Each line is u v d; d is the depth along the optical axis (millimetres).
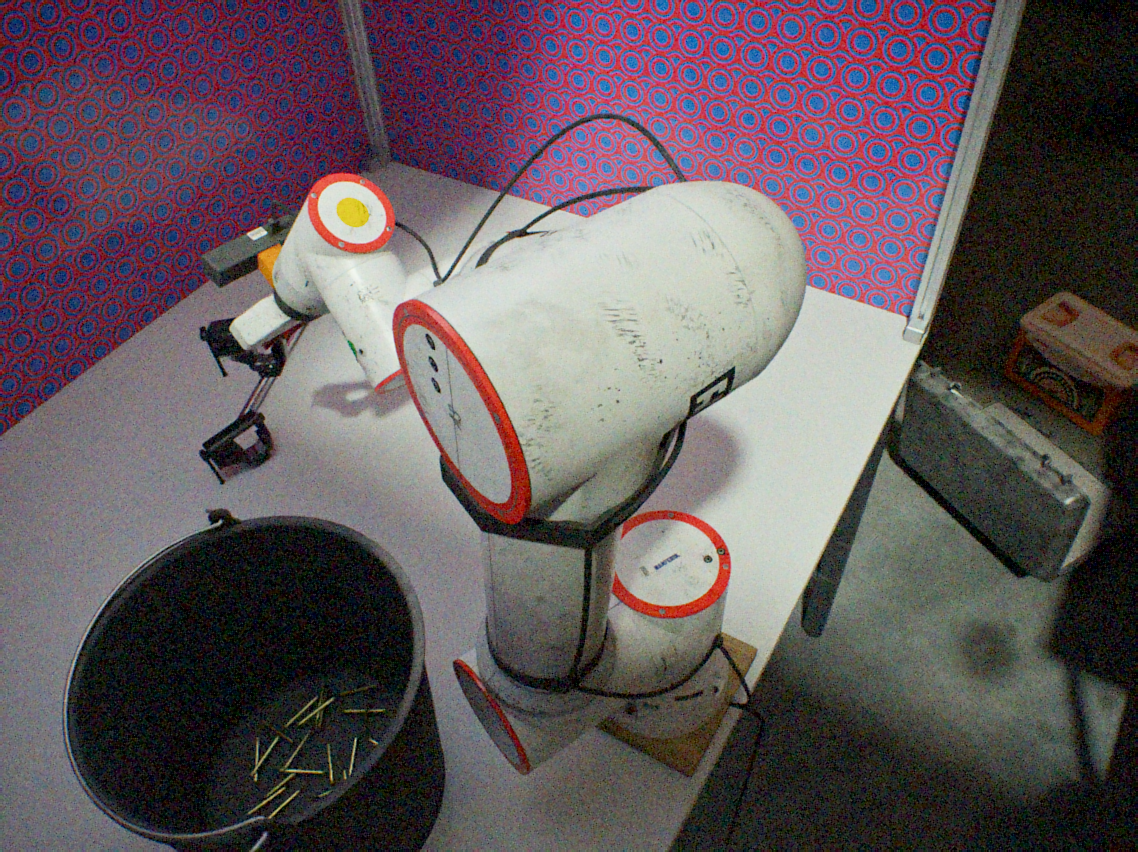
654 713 854
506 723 689
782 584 1019
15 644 1002
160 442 1231
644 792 855
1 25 1046
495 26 1413
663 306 389
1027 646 1908
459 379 376
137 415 1273
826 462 1147
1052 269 2879
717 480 1135
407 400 1267
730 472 1143
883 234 1279
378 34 1561
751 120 1277
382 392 794
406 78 1597
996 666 1879
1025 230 3046
